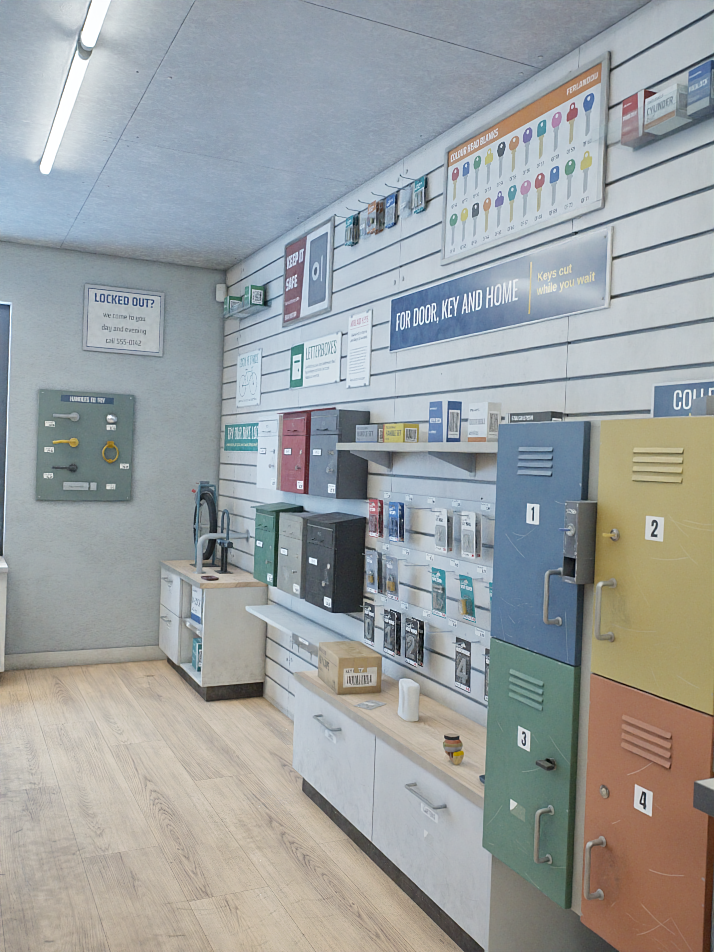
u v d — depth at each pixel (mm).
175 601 4812
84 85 2690
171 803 3091
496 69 2478
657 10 2068
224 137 3088
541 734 1677
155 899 2424
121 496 5075
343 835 2880
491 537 2642
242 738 3827
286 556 3859
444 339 2912
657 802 1401
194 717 4105
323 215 3931
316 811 3067
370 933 2290
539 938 1911
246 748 3698
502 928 1866
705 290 1912
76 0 2181
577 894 1596
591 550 1552
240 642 4422
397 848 2477
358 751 2727
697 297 1932
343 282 3707
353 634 3521
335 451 3396
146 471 5156
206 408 5304
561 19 2188
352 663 2956
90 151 3284
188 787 3244
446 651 2862
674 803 1368
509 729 1773
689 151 1978
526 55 2387
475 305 2743
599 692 1532
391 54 2410
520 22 2210
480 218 2731
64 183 3692
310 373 4006
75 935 2230
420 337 3063
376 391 3389
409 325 3139
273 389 4484
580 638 1600
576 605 1595
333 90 2660
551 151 2412
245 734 3883
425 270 3060
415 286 3126
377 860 2674
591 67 2263
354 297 3600
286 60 2470
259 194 3748
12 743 3655
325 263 3874
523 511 1750
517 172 2556
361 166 3342
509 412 2574
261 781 3330
